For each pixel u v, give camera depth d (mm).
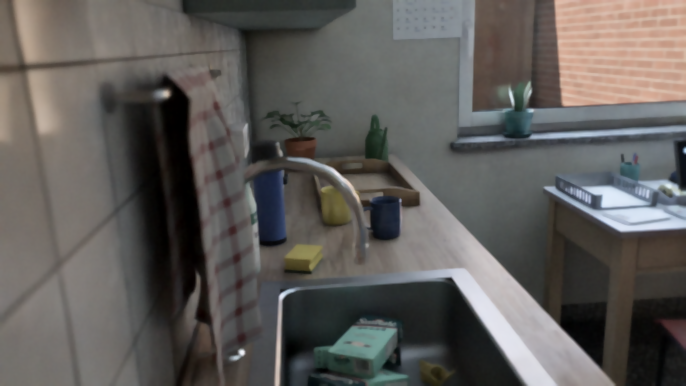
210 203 755
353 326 1137
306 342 1218
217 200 773
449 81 2509
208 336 1006
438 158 2592
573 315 2855
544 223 2718
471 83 2649
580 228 2303
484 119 2697
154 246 732
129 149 647
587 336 2725
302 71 2442
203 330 1000
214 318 727
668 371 2431
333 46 2428
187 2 1080
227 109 1609
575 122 2763
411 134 2553
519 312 1052
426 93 2513
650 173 2701
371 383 1004
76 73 504
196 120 686
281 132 2500
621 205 2234
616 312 2067
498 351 935
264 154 1381
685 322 1903
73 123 490
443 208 1712
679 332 1843
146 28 756
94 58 555
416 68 2482
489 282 1184
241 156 1473
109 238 564
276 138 2504
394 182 2011
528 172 2647
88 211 512
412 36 2443
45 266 422
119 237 594
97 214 534
